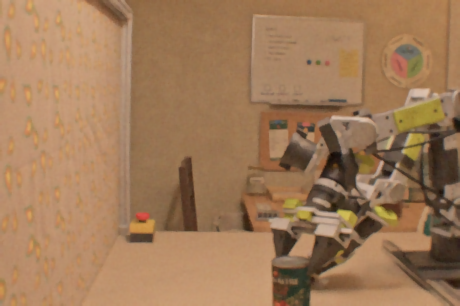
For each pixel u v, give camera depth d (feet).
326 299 4.048
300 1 9.878
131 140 9.963
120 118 5.626
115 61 5.225
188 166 9.112
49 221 2.917
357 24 9.948
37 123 2.660
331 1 9.910
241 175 10.149
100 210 4.557
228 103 9.997
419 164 4.109
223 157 10.095
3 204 2.181
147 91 9.888
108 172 4.962
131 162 10.005
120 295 4.005
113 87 5.149
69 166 3.387
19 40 2.333
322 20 9.903
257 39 9.872
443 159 4.339
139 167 10.023
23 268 2.449
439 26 10.075
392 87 10.143
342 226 3.069
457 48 10.082
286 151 3.310
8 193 2.243
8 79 2.211
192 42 9.844
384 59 10.058
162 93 9.908
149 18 9.753
